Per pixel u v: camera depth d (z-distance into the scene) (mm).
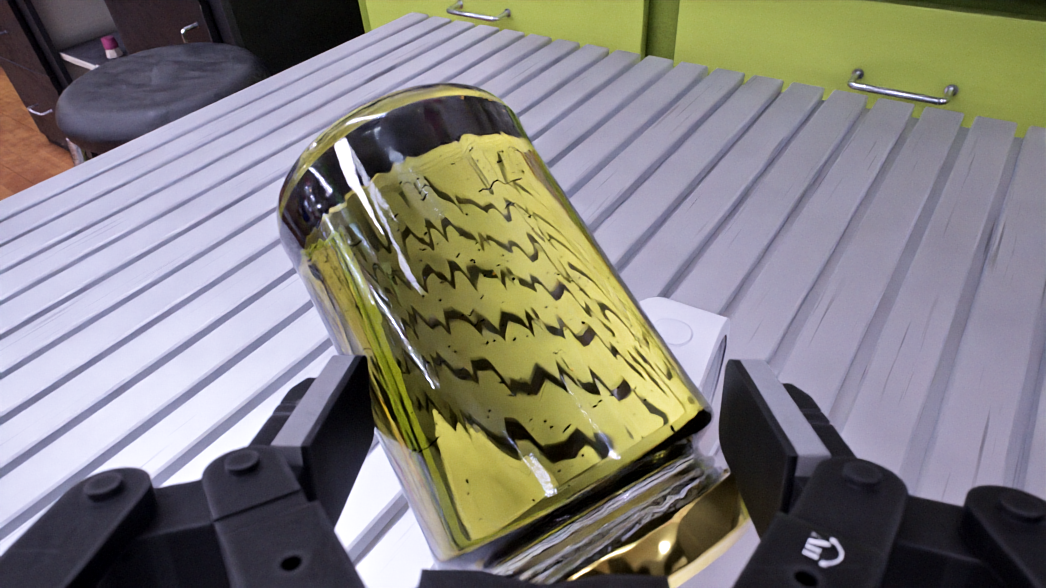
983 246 449
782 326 388
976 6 669
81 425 369
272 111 679
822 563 73
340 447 124
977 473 307
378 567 293
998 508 89
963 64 687
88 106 976
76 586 80
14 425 373
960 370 354
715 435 334
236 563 75
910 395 344
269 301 440
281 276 464
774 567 73
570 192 525
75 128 965
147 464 345
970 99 701
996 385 345
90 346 419
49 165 2245
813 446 105
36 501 335
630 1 871
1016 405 335
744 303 406
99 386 391
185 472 340
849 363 365
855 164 516
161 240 506
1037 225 443
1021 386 344
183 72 1054
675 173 525
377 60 755
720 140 560
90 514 91
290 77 735
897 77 731
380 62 750
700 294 415
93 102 987
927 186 487
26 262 495
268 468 100
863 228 454
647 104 621
